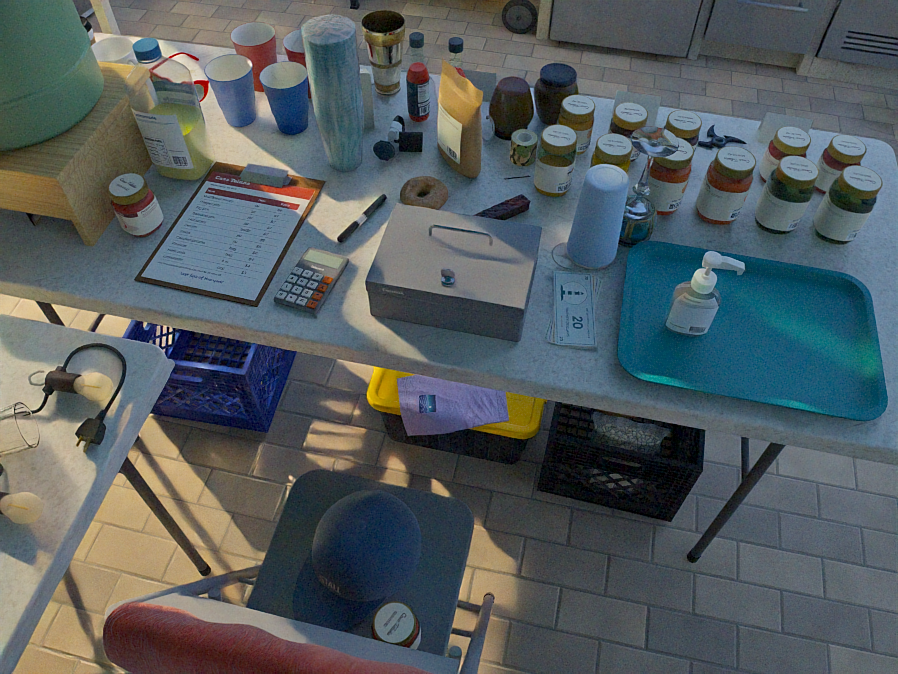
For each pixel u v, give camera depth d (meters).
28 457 1.044
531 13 2.969
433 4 3.201
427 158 1.441
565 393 1.127
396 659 0.900
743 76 2.890
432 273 1.143
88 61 1.232
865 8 2.616
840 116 2.741
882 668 1.564
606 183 1.149
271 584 1.221
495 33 3.061
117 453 1.062
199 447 1.886
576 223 1.222
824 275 1.237
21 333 1.178
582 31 2.898
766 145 1.473
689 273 1.258
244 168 1.417
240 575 1.258
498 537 1.746
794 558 1.714
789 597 1.659
